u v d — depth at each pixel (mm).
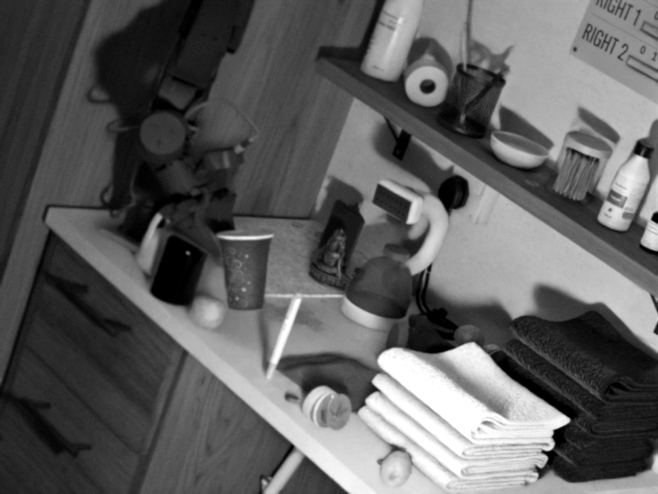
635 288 2872
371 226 3257
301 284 3019
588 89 2937
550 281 2985
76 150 2943
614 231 2783
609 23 2897
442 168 3145
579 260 2946
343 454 2507
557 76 2980
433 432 2521
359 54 3245
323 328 2892
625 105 2888
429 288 3162
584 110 2942
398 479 2446
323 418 2552
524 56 3026
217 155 2637
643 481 2794
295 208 3327
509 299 3042
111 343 2856
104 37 2871
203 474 2913
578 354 2667
